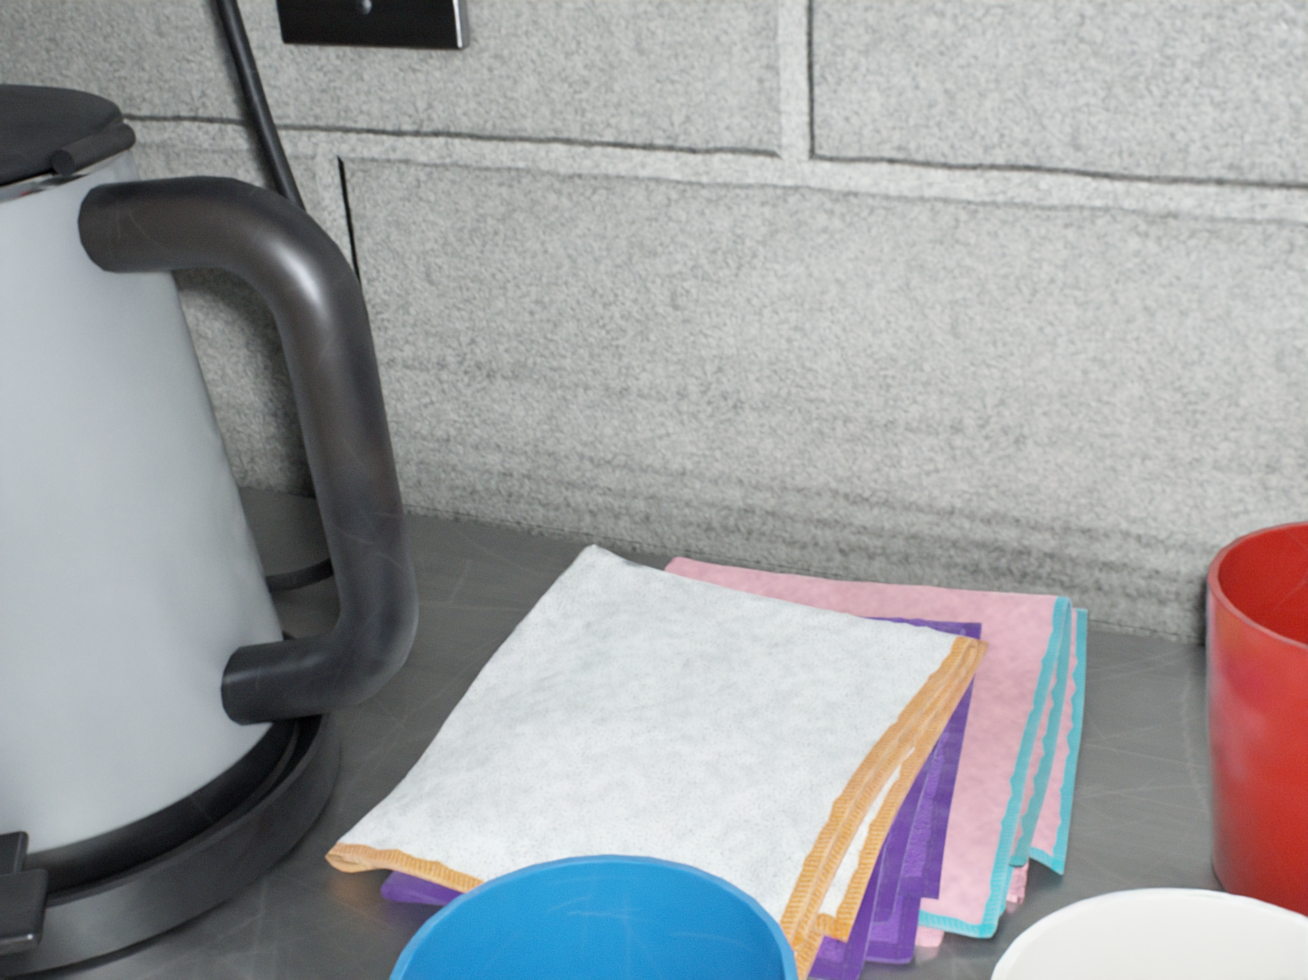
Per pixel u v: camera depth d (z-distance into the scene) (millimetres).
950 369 628
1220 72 547
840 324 640
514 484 737
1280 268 564
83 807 488
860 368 644
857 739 517
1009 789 520
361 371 459
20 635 467
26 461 457
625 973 380
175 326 500
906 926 478
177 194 449
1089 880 500
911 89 592
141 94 738
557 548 710
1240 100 548
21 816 482
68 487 465
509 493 740
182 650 499
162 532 490
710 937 367
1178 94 555
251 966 488
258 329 763
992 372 622
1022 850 498
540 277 688
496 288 700
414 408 743
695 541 708
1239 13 537
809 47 602
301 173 718
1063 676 579
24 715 474
